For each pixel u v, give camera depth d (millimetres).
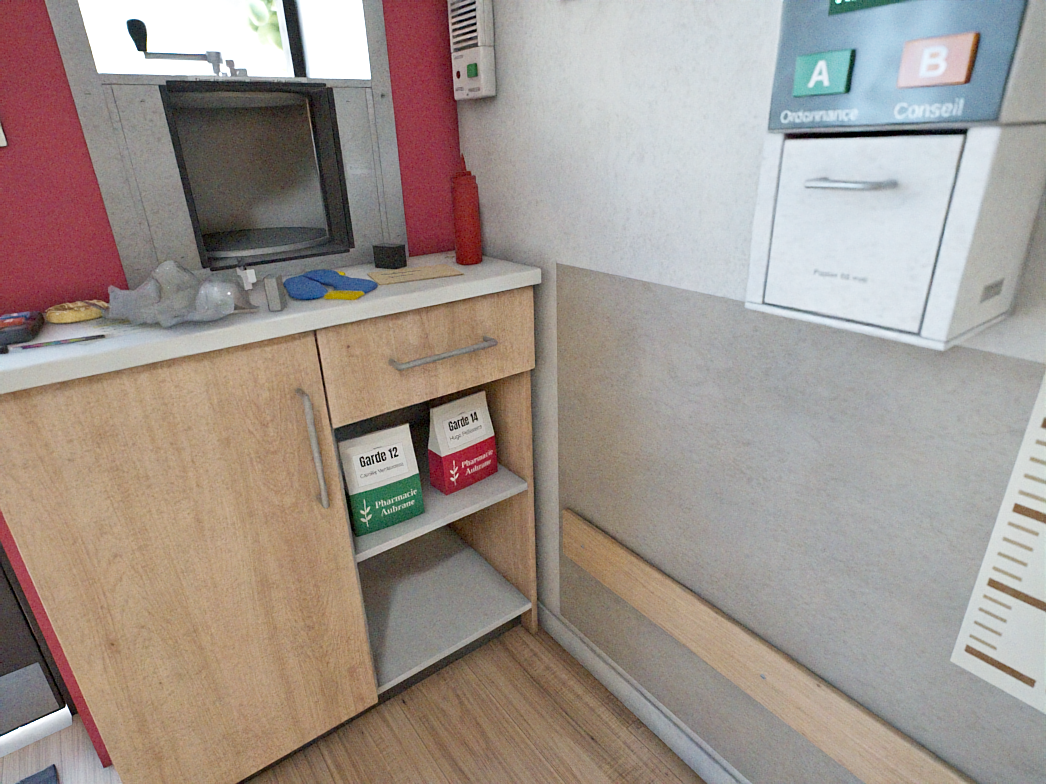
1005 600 678
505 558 1575
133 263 1030
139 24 1111
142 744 996
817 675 916
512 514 1481
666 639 1188
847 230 561
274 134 1426
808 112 562
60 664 1155
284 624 1088
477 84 1162
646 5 854
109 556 879
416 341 1077
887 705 833
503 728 1318
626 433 1126
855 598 830
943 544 717
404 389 1091
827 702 895
